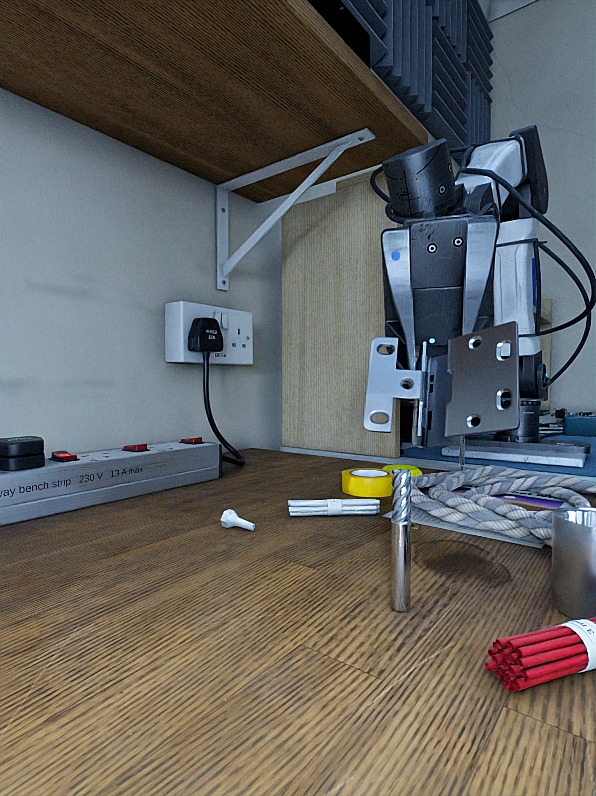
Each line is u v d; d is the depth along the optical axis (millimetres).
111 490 450
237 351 742
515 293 675
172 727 157
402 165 394
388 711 164
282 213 679
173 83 495
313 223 787
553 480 462
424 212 409
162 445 551
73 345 574
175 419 699
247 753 146
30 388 535
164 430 684
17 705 167
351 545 331
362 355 737
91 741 151
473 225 328
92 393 595
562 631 185
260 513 412
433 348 419
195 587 264
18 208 521
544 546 329
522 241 655
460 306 373
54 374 557
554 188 1751
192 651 201
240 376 806
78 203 575
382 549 323
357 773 138
